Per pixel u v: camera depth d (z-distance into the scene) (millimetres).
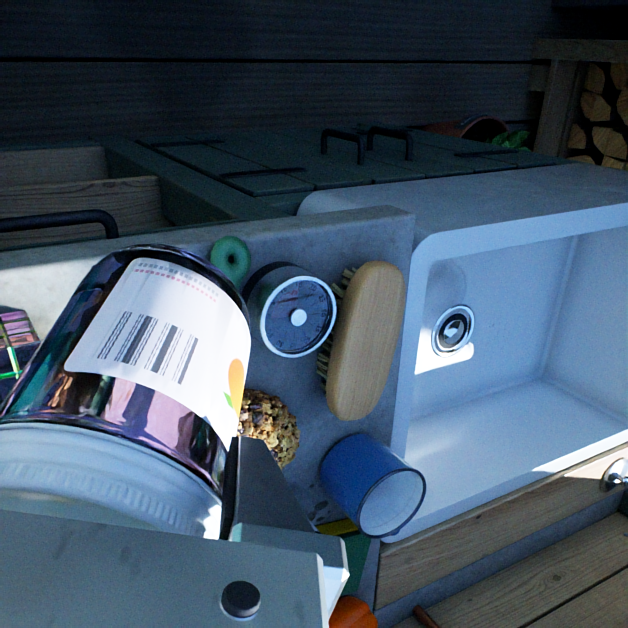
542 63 1652
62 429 134
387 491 659
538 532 988
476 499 854
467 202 692
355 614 734
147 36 1133
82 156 1068
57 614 82
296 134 1205
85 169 1081
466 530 862
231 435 176
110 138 1137
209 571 95
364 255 531
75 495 128
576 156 1697
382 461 590
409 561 823
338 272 526
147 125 1207
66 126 1136
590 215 679
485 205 680
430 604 916
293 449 552
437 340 948
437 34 1435
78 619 83
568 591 949
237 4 1184
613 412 1031
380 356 535
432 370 977
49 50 1067
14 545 89
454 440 954
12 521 93
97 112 1151
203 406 162
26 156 1025
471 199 706
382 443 630
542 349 1107
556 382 1115
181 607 89
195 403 160
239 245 453
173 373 159
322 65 1330
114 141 1107
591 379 1050
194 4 1147
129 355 156
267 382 545
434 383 996
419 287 597
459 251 602
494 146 1161
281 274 466
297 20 1256
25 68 1062
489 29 1500
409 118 1507
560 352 1090
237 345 189
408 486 637
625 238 928
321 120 1391
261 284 468
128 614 85
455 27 1450
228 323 187
